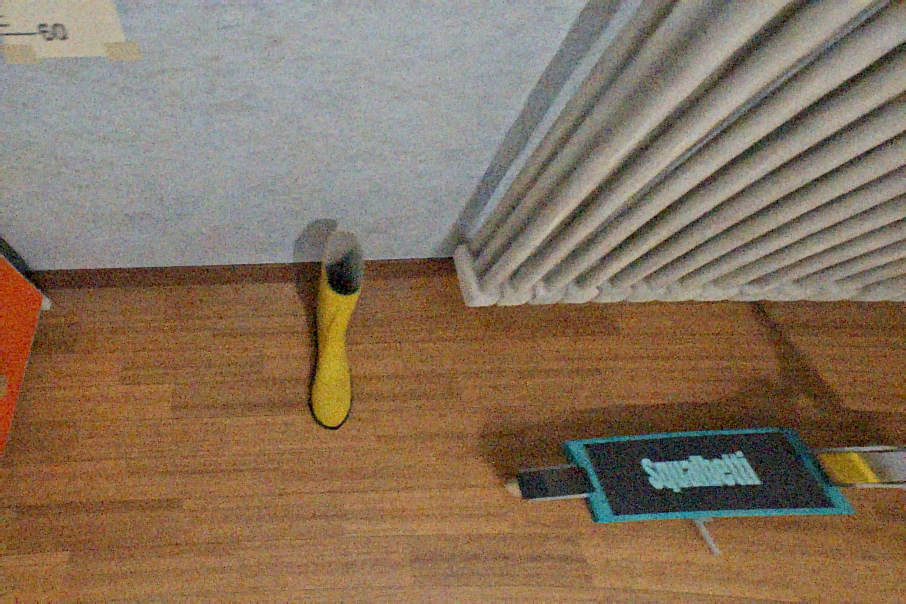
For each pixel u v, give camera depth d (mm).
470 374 877
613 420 836
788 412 850
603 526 756
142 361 892
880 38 372
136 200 729
